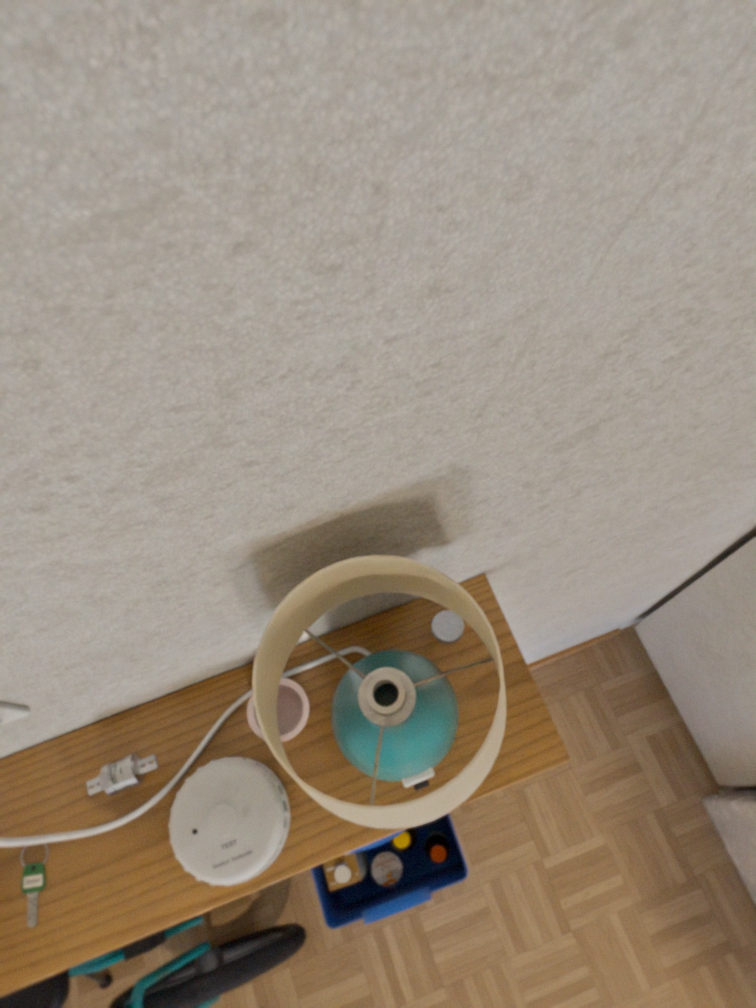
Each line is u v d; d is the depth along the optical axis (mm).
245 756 653
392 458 392
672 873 1596
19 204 178
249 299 238
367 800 632
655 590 1362
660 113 230
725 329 400
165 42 156
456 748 645
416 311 278
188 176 188
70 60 152
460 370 332
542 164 231
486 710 656
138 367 248
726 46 215
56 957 598
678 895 1578
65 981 1055
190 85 166
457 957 1557
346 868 1429
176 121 173
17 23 143
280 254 225
